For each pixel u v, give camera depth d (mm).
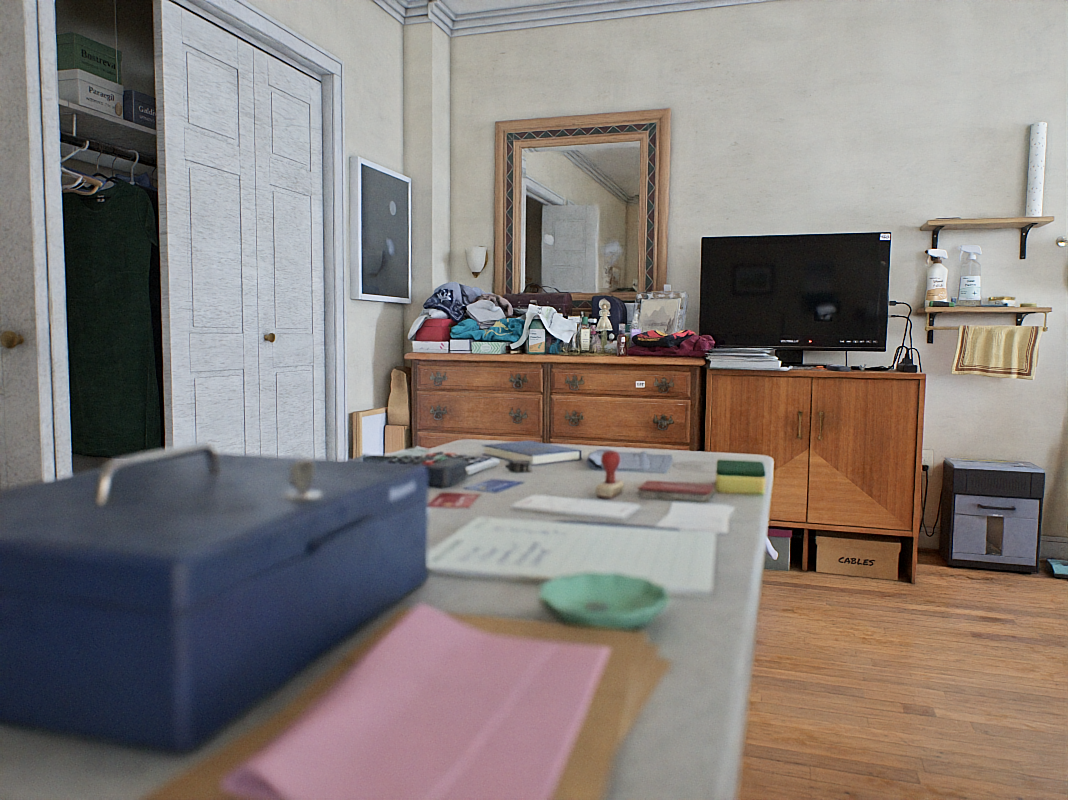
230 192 2813
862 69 3485
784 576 3151
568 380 3432
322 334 3395
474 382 3567
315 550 485
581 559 721
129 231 2708
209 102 2697
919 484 3036
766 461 1344
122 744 405
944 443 3495
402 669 460
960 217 3412
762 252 3448
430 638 501
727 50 3650
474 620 553
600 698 441
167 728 388
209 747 403
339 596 525
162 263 2551
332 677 465
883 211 3501
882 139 3481
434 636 504
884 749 1834
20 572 406
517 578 677
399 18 3841
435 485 1084
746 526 883
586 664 481
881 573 3134
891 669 2277
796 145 3590
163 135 2514
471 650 498
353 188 3475
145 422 2777
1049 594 2961
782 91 3591
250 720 431
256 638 438
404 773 365
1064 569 3163
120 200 2706
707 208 3728
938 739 1882
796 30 3555
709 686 478
